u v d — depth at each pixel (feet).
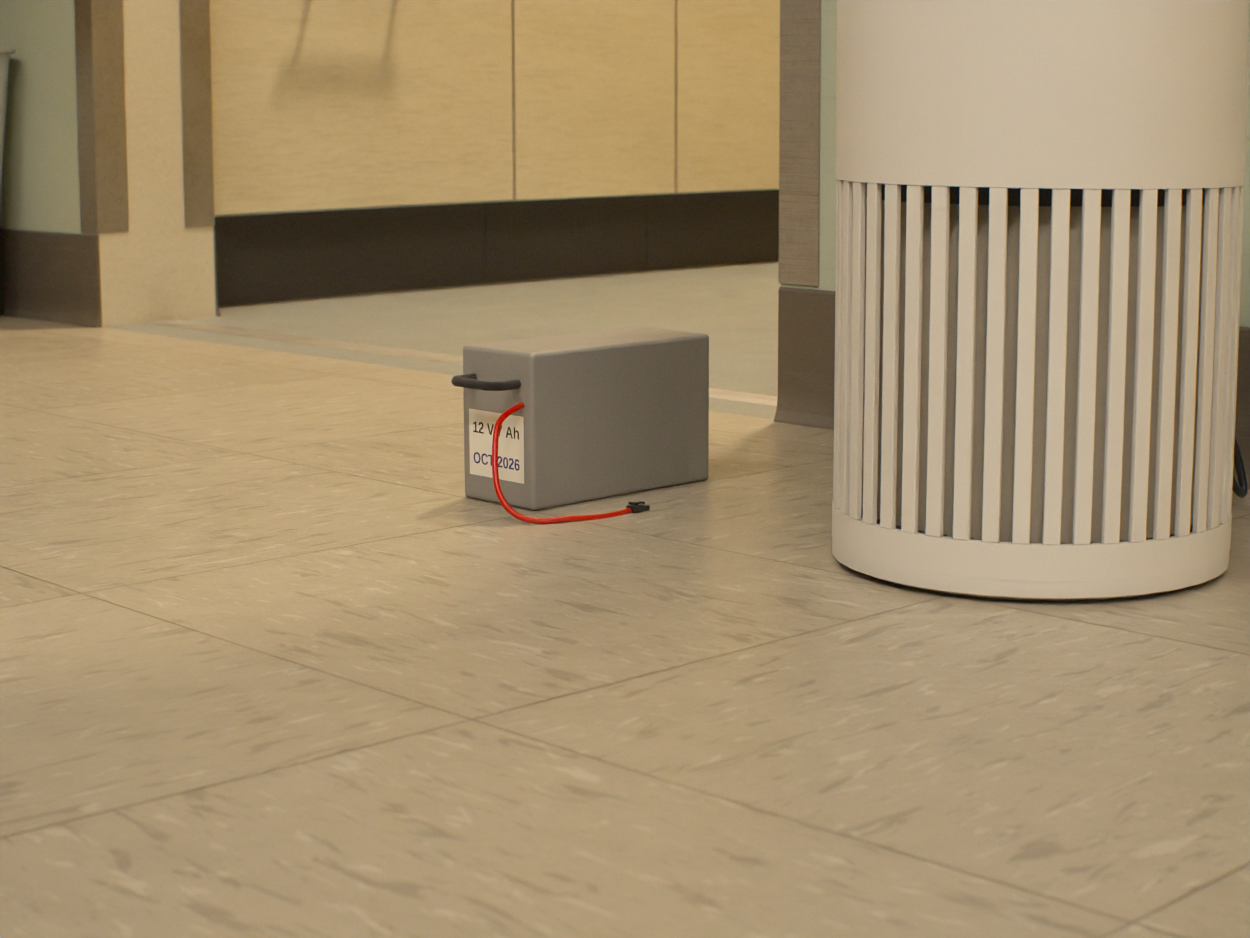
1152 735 2.669
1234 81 3.356
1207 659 3.032
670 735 2.690
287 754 2.611
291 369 6.390
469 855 2.259
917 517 3.442
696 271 9.977
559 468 4.190
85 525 4.034
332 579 3.574
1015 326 3.353
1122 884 2.156
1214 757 2.574
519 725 2.735
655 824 2.357
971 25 3.247
